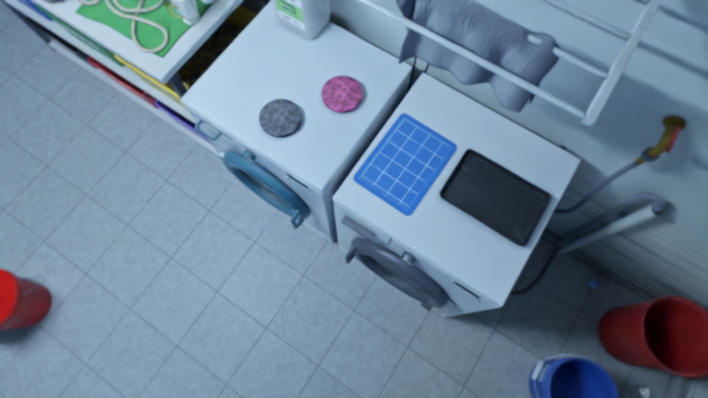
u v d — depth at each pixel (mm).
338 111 1444
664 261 1734
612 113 1261
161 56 1480
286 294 2096
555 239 2105
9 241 2196
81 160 2340
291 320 2056
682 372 1683
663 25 968
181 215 2232
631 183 1465
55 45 2505
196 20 1520
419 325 2043
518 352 1999
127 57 1484
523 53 780
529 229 1317
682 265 1685
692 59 994
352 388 1956
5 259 2166
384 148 1413
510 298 2079
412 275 1474
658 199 1389
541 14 1126
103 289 2112
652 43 1017
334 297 2089
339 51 1542
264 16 1597
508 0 1150
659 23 969
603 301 2070
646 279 1934
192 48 1503
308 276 2124
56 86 2495
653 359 1666
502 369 1976
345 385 1961
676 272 1749
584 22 1073
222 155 1790
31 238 2200
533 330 2030
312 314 2064
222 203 2251
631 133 1282
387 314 2061
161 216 2231
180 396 1952
